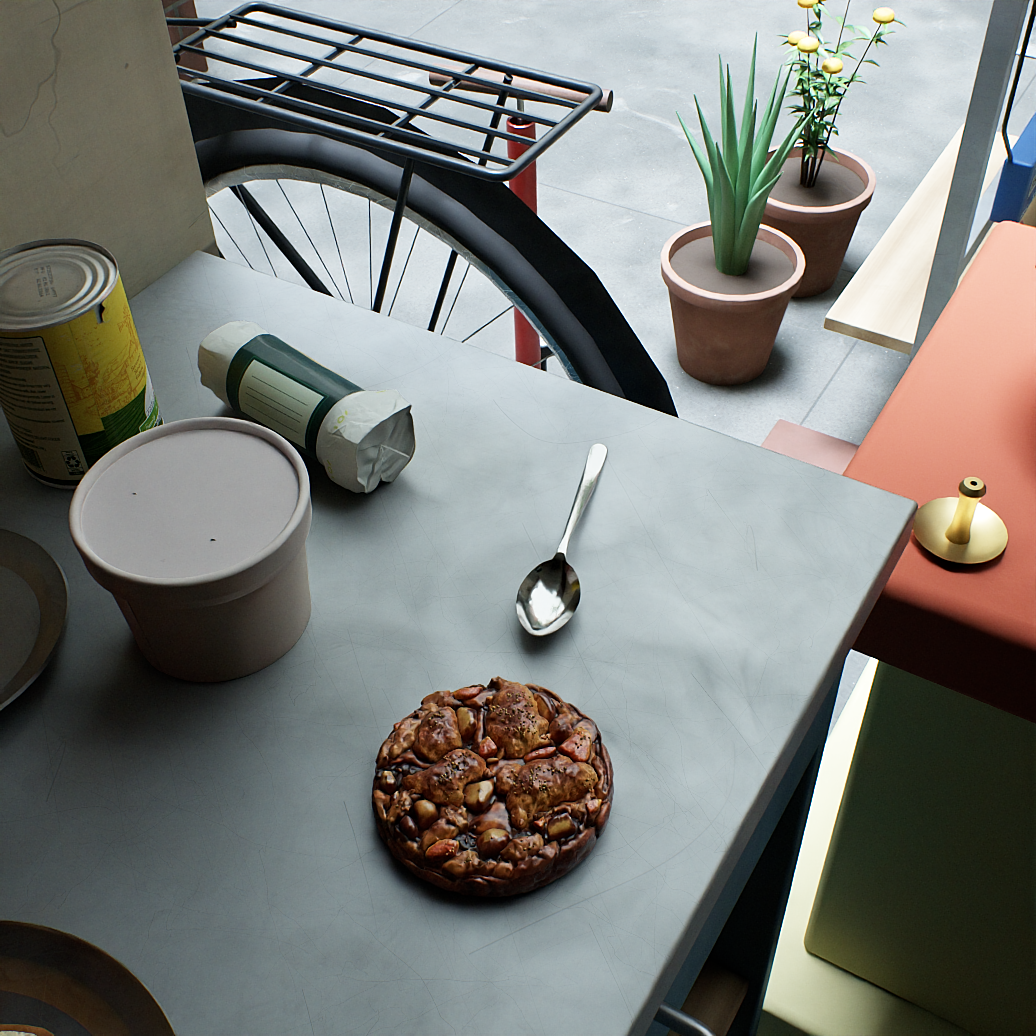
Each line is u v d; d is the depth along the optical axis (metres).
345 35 2.998
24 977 0.467
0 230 0.685
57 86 0.685
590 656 0.575
